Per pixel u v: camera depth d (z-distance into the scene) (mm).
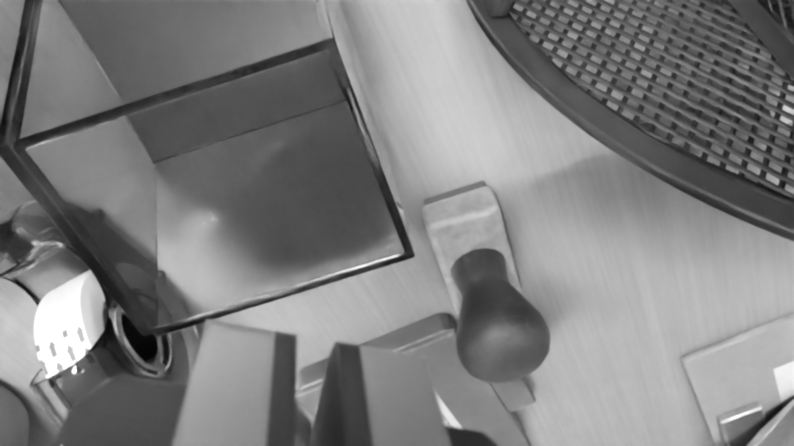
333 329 391
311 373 400
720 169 194
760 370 467
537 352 317
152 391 62
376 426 56
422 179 338
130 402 60
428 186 341
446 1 286
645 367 454
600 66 221
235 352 62
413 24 290
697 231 386
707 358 450
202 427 52
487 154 334
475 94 314
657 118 208
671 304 420
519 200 354
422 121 318
